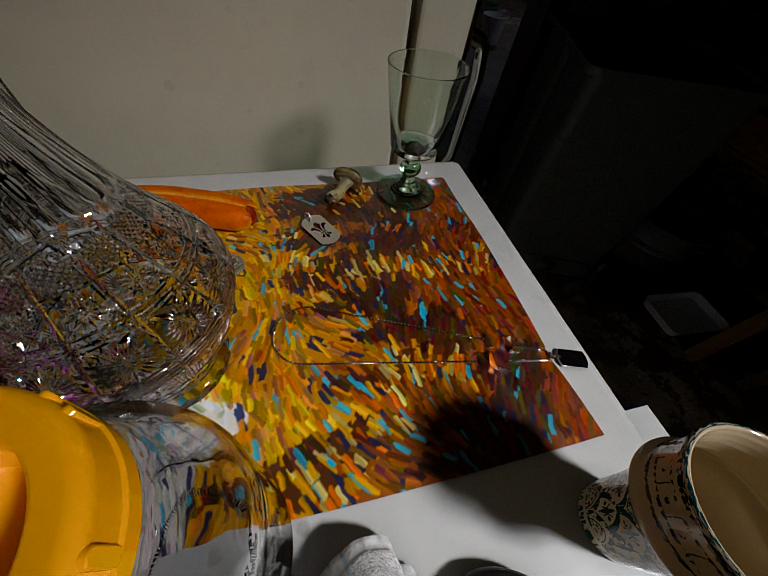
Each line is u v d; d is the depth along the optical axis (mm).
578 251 1277
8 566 62
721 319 1436
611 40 936
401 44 436
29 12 336
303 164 544
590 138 927
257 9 374
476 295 333
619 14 1252
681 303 1514
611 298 1499
